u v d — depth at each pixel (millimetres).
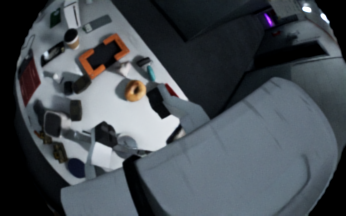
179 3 1203
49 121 233
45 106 278
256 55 2795
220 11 1002
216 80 1946
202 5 1065
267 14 5635
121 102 473
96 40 410
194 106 65
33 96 232
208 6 1035
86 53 375
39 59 240
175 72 1560
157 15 1457
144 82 529
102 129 79
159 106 77
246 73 2394
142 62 498
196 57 1760
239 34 2617
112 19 443
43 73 266
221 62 2059
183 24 1443
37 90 248
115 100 460
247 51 2716
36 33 176
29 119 205
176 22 1483
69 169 306
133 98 470
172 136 575
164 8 1391
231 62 2232
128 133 479
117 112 461
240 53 2485
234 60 2302
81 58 364
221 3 919
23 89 175
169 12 1405
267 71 1862
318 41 1036
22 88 168
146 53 538
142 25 1342
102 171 64
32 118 223
